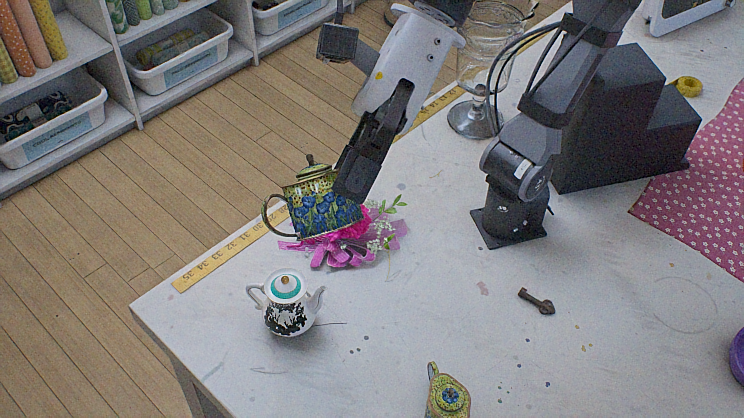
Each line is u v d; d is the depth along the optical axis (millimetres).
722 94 1284
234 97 2670
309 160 640
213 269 1002
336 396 874
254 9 2716
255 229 1053
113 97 2542
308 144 2499
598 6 853
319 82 2738
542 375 897
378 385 884
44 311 2015
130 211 2278
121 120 2469
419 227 1061
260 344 922
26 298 2045
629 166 1101
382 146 597
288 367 900
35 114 2362
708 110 1253
